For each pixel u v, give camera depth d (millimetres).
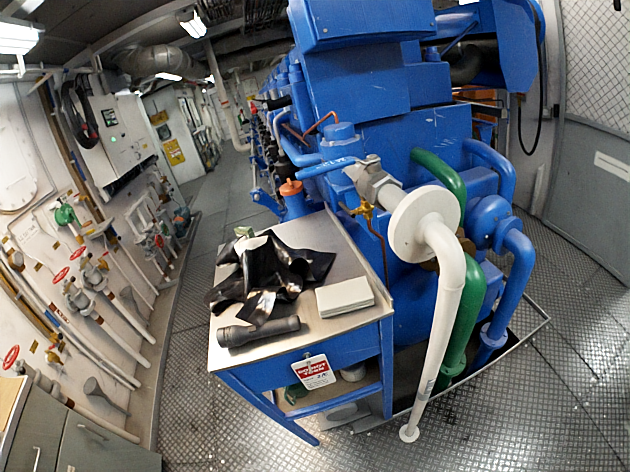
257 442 947
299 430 725
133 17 1135
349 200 812
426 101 795
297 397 699
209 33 2161
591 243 1157
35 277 818
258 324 454
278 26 2720
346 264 591
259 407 553
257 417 1061
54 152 1101
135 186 2225
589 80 775
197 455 896
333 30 456
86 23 830
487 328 984
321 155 620
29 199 840
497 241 733
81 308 1015
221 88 2772
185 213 2925
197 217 3343
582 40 679
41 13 446
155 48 1720
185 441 962
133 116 1908
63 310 964
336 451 861
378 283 487
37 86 792
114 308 1444
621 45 444
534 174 1596
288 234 758
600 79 694
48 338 768
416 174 925
